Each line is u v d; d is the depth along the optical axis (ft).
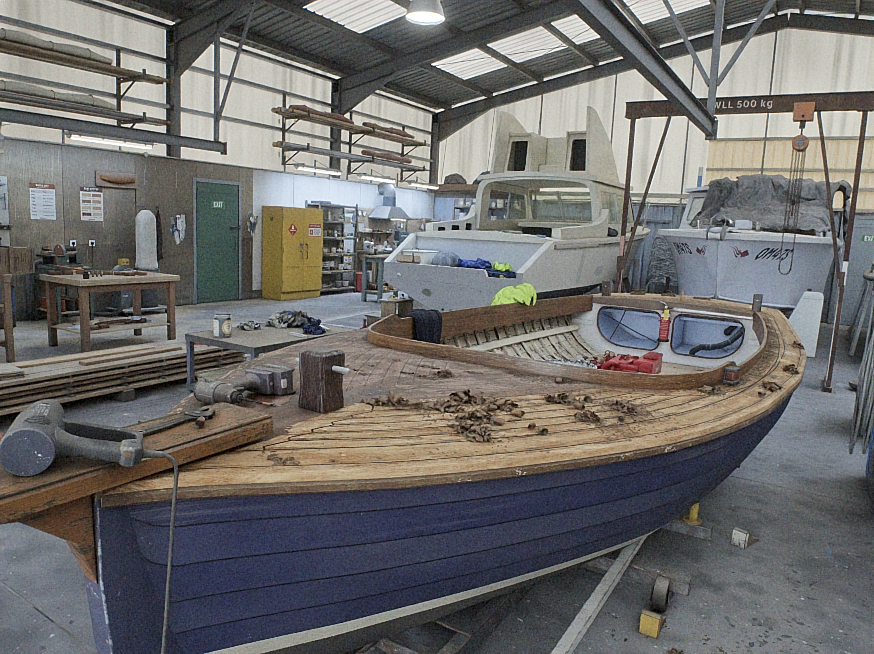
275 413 5.231
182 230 33.978
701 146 43.847
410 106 50.807
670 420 6.046
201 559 4.148
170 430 4.141
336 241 44.794
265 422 4.525
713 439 6.127
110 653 3.859
